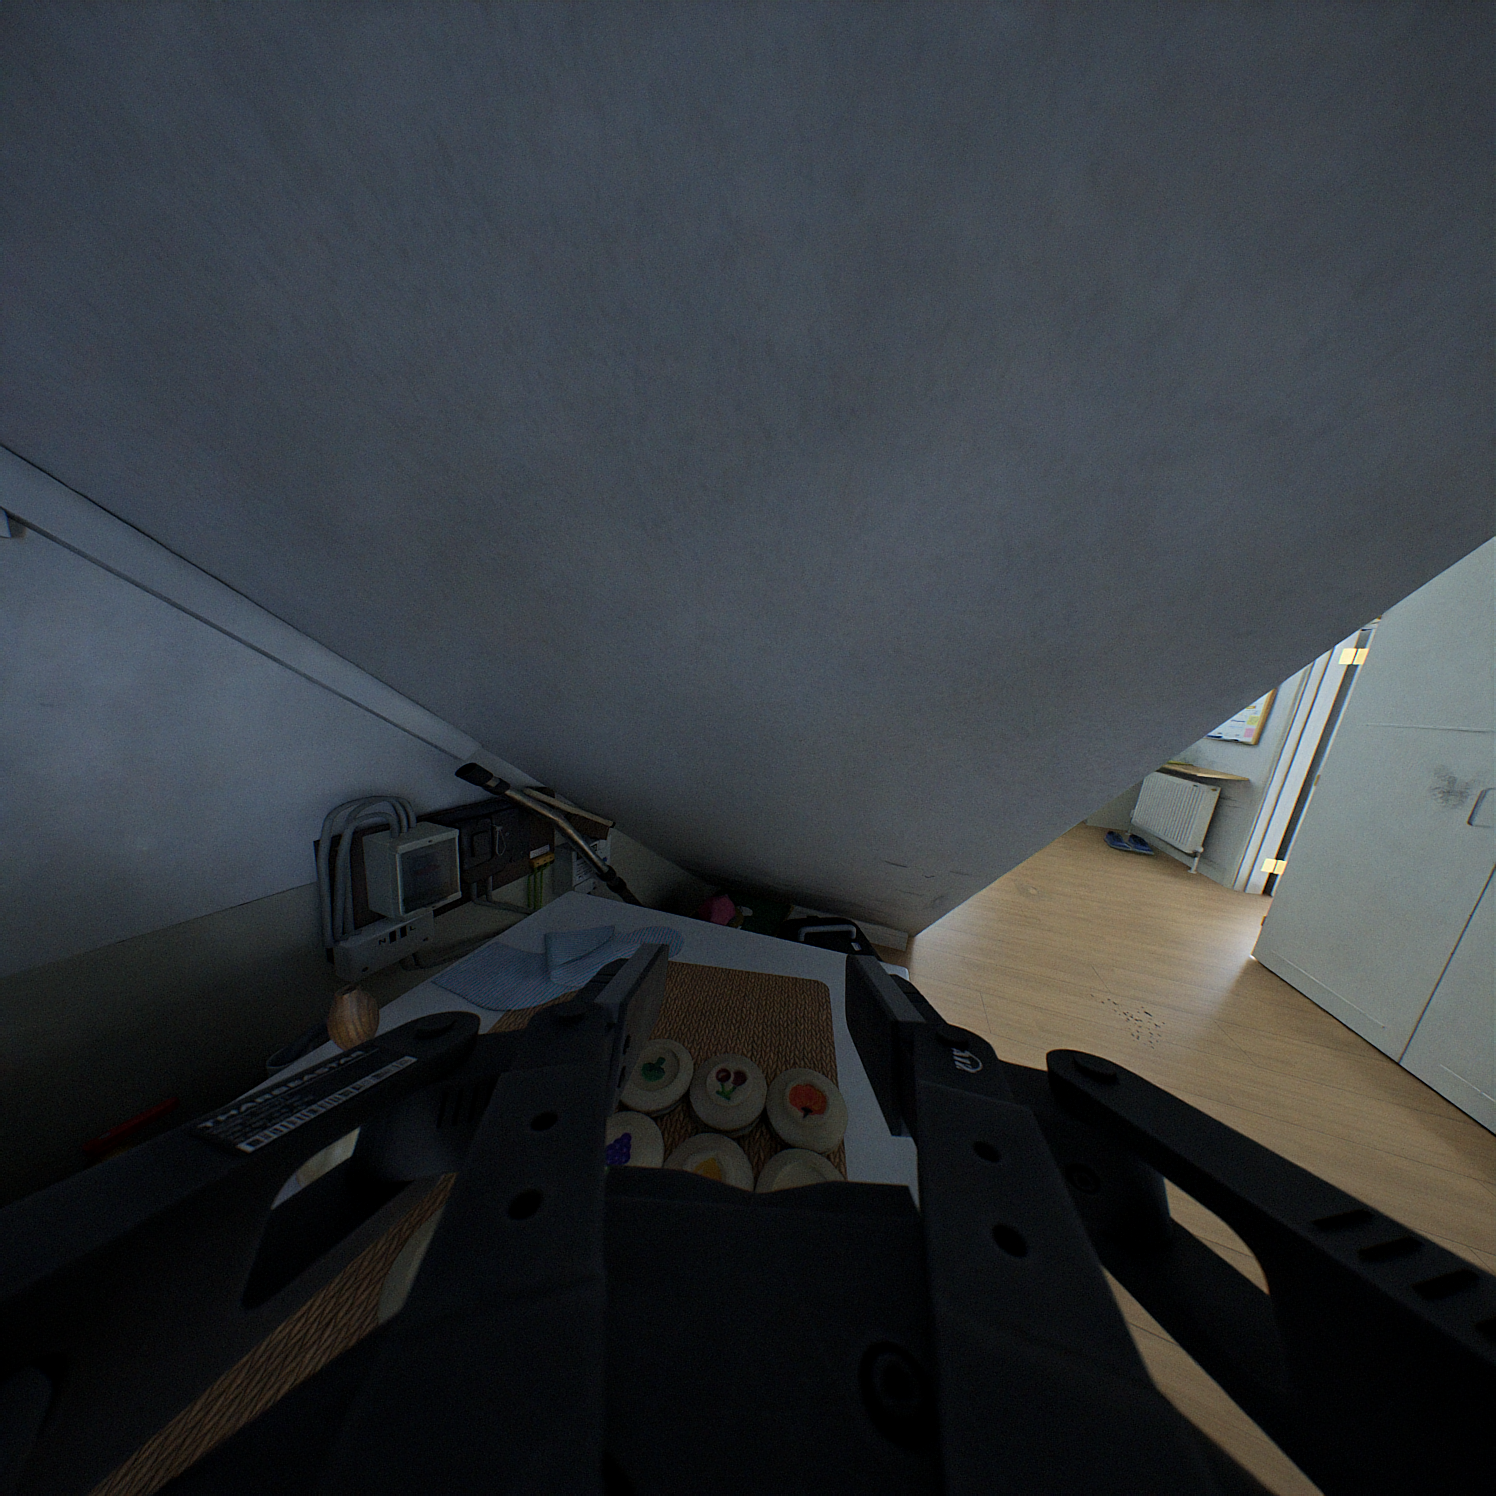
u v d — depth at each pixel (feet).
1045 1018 4.272
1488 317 0.368
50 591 1.210
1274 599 0.623
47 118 0.494
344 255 0.539
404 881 1.973
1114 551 0.620
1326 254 0.361
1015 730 1.062
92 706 1.302
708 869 4.816
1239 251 0.371
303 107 0.435
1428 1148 3.167
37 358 0.807
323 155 0.463
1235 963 5.437
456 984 1.482
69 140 0.507
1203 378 0.444
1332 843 4.819
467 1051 0.198
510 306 0.542
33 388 0.879
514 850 2.691
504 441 0.713
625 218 0.447
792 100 0.361
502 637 1.303
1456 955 3.660
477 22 0.366
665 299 0.497
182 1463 0.568
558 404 0.636
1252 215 0.354
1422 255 0.350
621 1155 0.932
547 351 0.577
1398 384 0.414
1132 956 5.459
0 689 1.166
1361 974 4.326
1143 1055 3.879
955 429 0.538
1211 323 0.410
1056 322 0.435
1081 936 5.874
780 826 2.419
